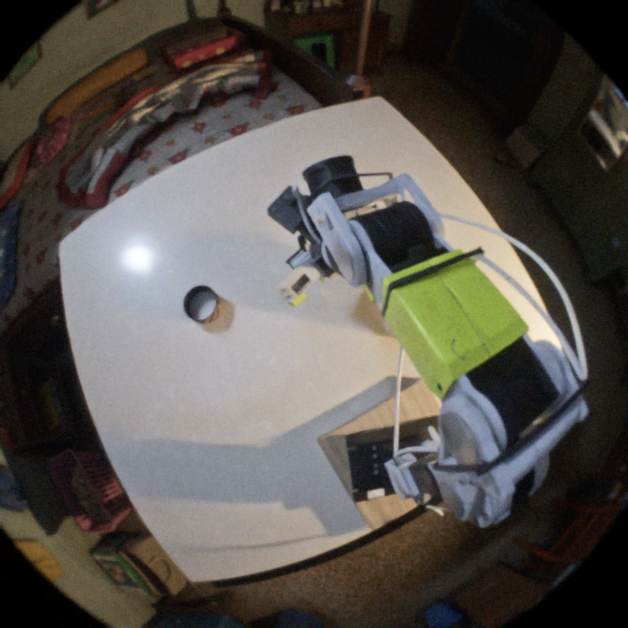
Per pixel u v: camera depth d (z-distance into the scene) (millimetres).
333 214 208
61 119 889
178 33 923
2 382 636
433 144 1629
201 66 1029
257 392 501
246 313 539
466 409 120
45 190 843
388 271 188
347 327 533
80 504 906
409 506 425
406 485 297
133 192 620
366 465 442
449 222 596
